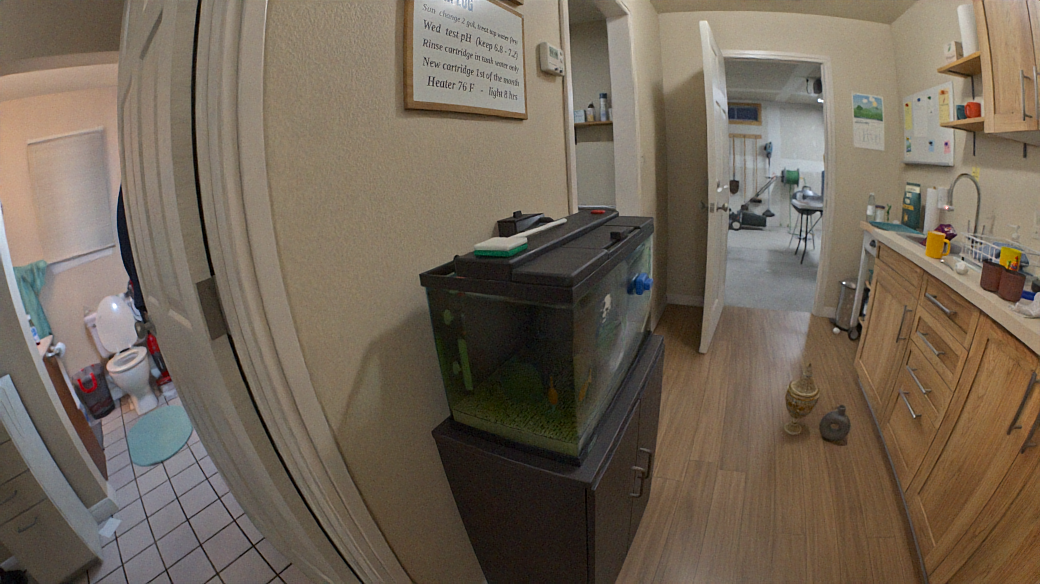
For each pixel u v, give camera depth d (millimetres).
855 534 893
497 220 881
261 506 673
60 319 1062
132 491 851
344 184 493
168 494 940
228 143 307
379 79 514
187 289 378
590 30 2789
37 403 459
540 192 1059
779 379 1962
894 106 1982
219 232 346
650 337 1009
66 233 1076
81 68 803
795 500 1134
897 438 1083
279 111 369
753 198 6748
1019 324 463
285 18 333
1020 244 746
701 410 1796
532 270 513
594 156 3132
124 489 835
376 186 551
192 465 1168
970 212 1216
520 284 520
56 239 1000
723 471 1370
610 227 808
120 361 1376
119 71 439
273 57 337
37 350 525
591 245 647
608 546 715
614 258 646
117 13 586
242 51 285
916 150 1776
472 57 698
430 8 560
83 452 652
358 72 473
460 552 787
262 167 353
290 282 424
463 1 634
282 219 404
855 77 2060
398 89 556
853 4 1668
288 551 759
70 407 733
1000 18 510
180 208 333
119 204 676
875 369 1472
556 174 1141
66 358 1090
